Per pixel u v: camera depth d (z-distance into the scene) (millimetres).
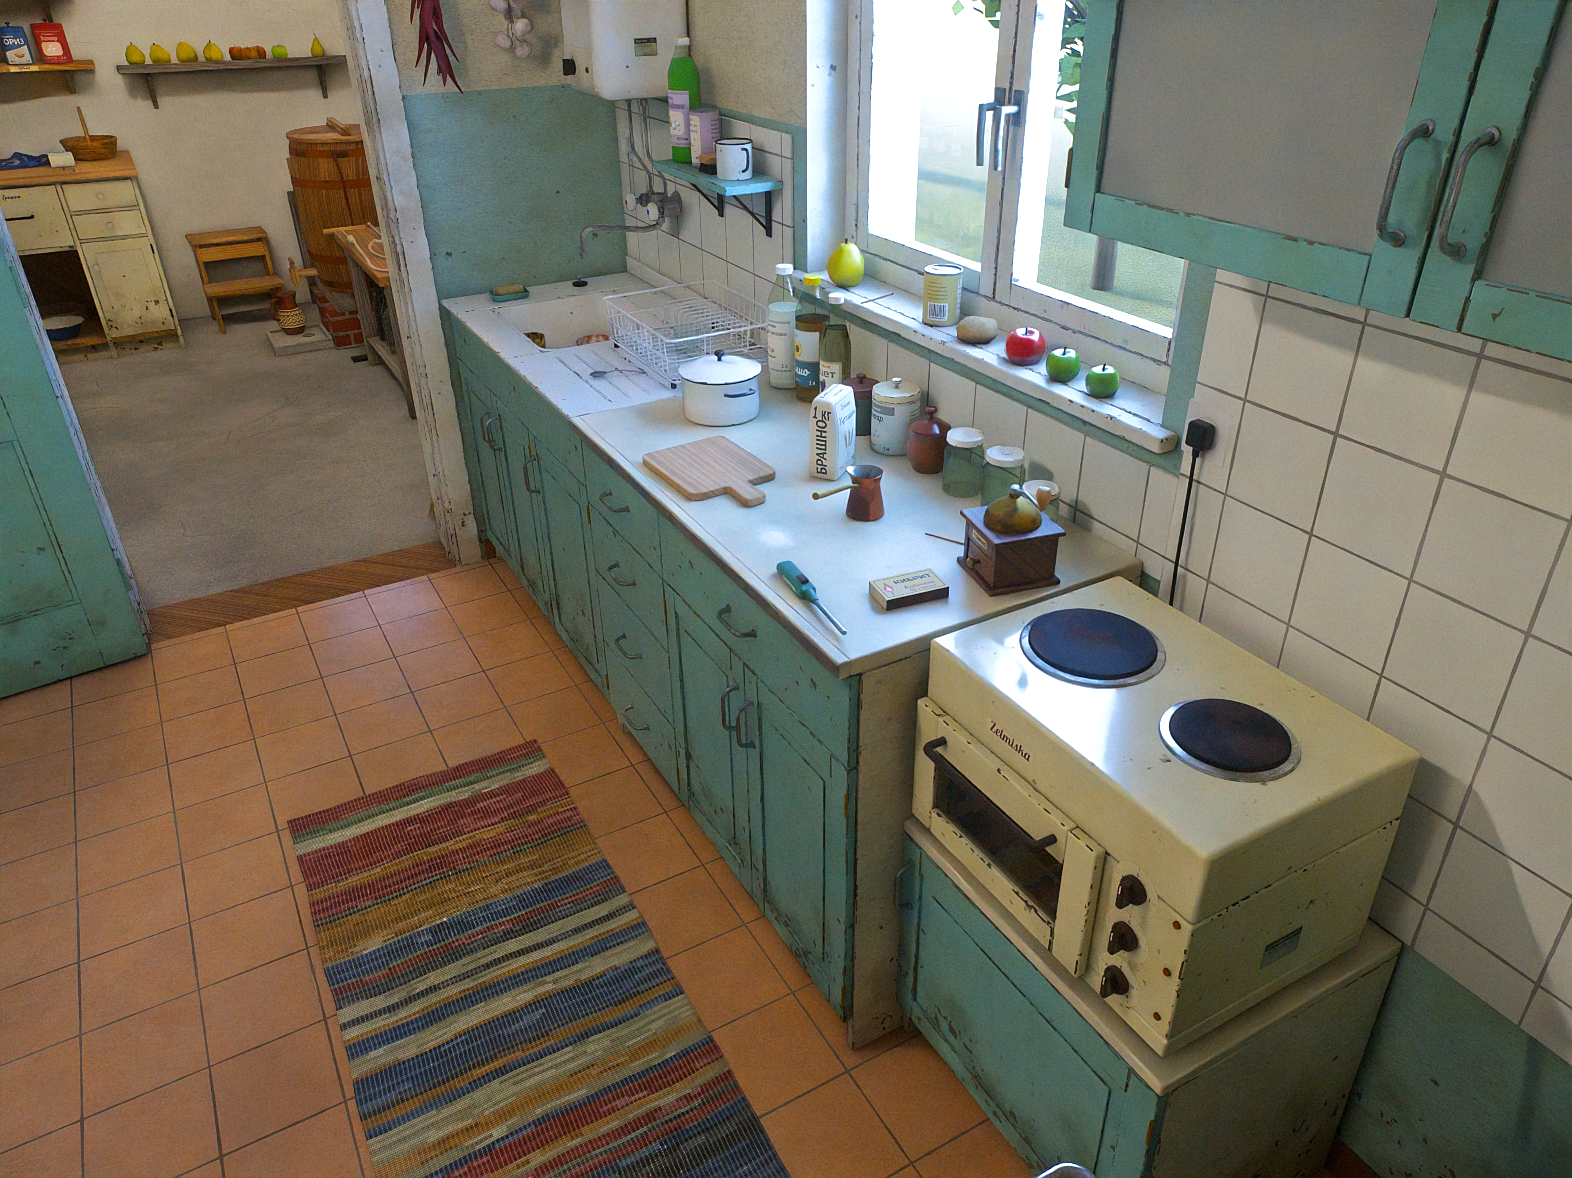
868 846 1846
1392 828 1483
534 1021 2145
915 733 1782
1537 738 1379
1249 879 1342
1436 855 1543
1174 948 1361
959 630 1689
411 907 2400
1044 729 1480
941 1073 2041
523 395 2843
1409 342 1388
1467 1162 1647
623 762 2815
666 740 2535
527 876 2473
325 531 3938
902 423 2238
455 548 3682
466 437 3538
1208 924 1340
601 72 2752
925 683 1742
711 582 2042
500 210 3293
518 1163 1901
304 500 4157
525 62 3156
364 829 2613
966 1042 1876
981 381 2154
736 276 2921
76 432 3043
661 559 2252
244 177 6003
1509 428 1312
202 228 6009
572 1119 1969
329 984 2230
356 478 4320
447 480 3553
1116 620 1684
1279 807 1342
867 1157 1905
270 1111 2000
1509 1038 1532
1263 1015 1522
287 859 2540
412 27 2984
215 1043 2124
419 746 2884
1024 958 1641
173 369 5434
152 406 5009
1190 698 1532
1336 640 1591
